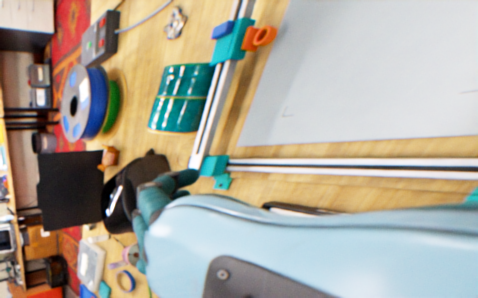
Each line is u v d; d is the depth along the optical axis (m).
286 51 0.300
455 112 0.208
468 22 0.195
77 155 0.701
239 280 0.055
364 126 0.256
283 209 0.349
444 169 0.213
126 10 0.542
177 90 0.374
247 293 0.054
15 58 2.462
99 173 0.758
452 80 0.207
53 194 0.727
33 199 3.335
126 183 0.510
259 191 0.375
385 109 0.241
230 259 0.057
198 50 0.414
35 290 3.429
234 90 0.368
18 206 3.298
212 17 0.382
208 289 0.065
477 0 0.190
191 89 0.364
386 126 0.243
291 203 0.341
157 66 0.498
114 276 0.863
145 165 0.512
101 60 0.638
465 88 0.202
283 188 0.346
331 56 0.267
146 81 0.534
